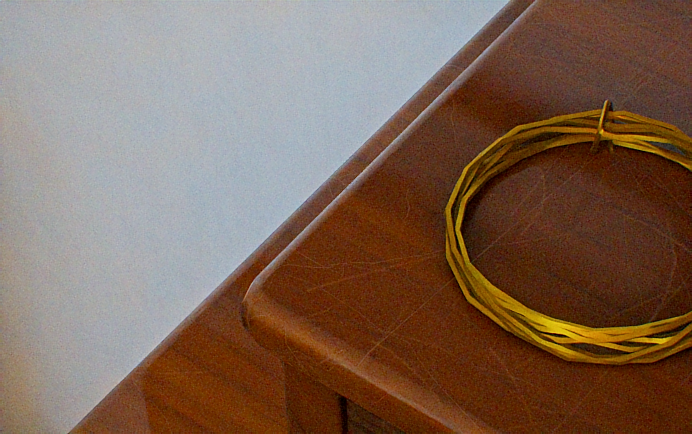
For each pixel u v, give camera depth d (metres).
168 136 1.006
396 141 0.426
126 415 0.508
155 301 1.138
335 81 0.879
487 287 0.388
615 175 0.415
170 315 1.137
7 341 1.321
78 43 1.002
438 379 0.380
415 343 0.386
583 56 0.441
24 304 1.262
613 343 0.380
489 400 0.376
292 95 0.909
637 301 0.392
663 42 0.443
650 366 0.381
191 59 0.944
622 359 0.380
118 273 1.145
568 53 0.441
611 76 0.436
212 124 0.970
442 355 0.384
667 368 0.380
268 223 0.998
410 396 0.379
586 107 0.430
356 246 0.404
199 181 1.015
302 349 0.391
